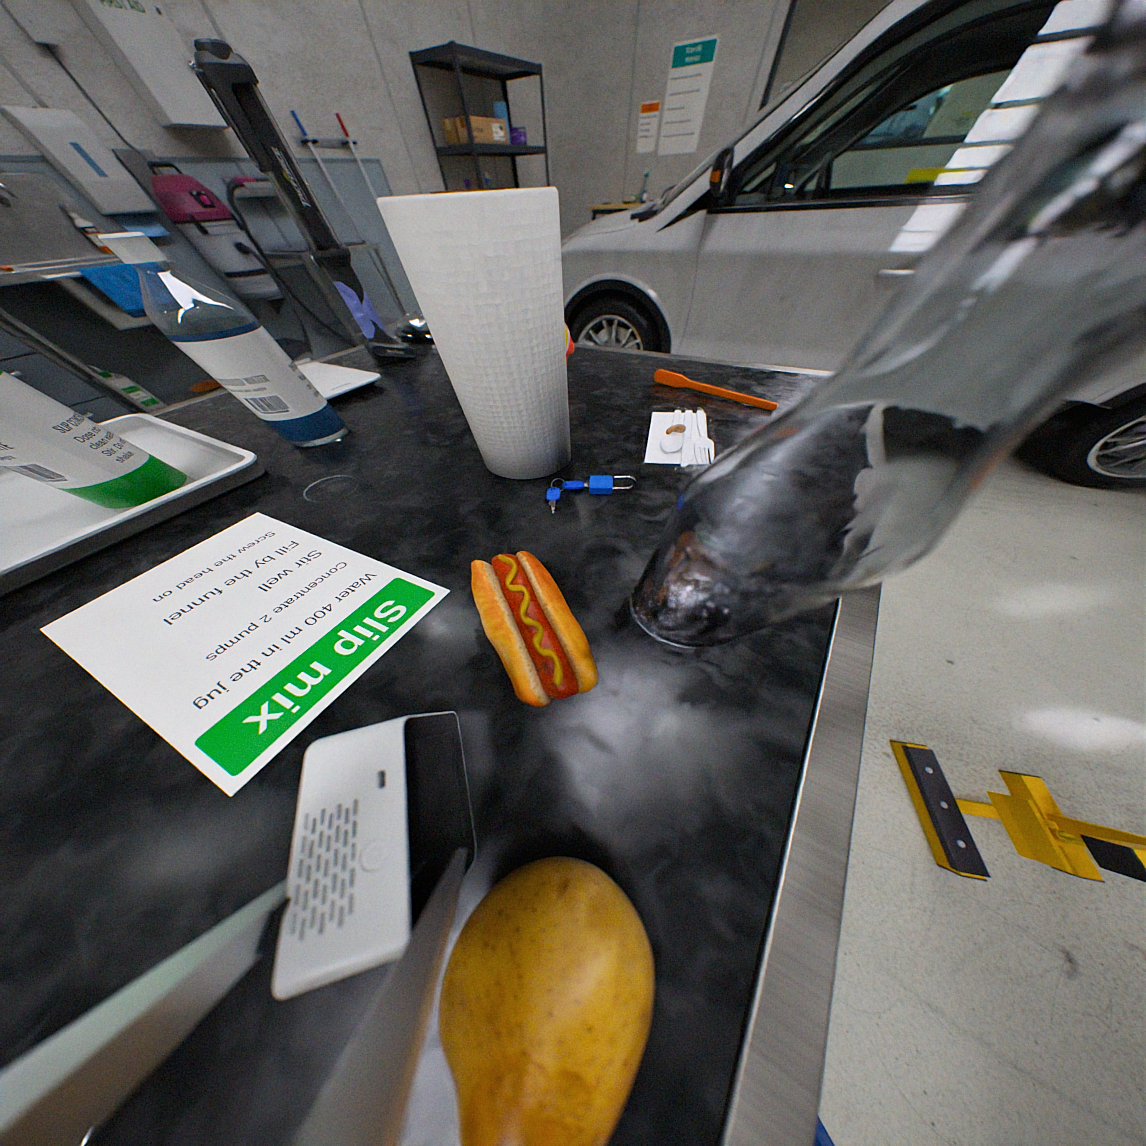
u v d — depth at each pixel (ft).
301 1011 0.418
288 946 0.315
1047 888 2.116
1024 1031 1.773
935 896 2.113
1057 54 4.054
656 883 0.481
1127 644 3.143
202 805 0.566
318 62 6.282
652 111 9.314
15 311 5.210
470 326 0.680
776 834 0.511
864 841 2.300
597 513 1.027
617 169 10.609
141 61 4.794
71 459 0.909
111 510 1.123
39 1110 0.176
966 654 3.143
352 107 6.928
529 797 0.555
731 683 0.666
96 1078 0.199
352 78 6.721
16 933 0.474
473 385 0.820
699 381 1.664
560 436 1.041
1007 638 3.232
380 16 6.589
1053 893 2.101
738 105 8.639
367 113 7.147
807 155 5.611
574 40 8.864
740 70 8.199
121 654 0.765
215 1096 0.380
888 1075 1.703
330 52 6.332
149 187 5.543
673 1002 0.410
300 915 0.328
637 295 4.960
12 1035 0.414
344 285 1.657
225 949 0.276
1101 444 4.198
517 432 0.949
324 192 7.249
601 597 0.818
